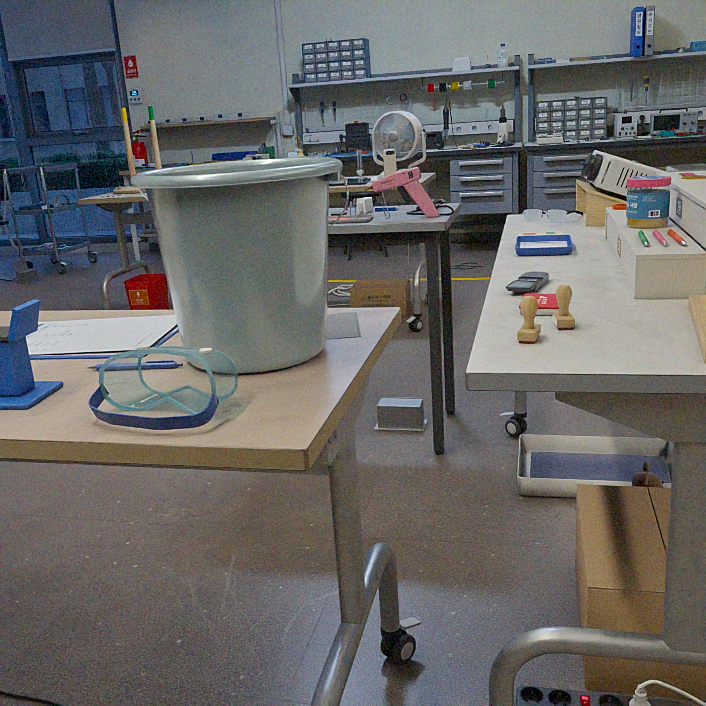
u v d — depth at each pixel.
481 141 5.779
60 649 1.651
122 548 2.033
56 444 0.871
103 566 1.955
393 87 6.042
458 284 4.786
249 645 1.622
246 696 1.479
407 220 2.272
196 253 0.989
